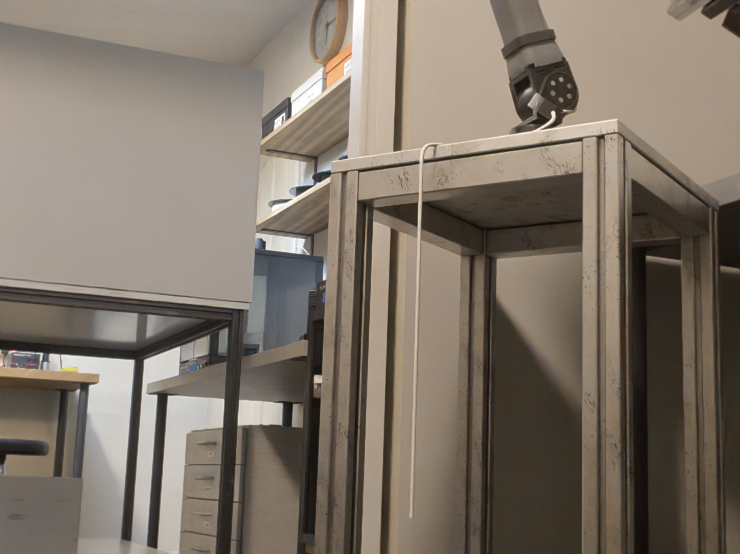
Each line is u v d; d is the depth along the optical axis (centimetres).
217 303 289.3
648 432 179.8
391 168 131.5
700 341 143.0
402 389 162.8
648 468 178.7
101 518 522.9
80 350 390.0
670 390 182.9
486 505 156.8
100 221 279.7
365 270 133.8
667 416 181.9
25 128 275.7
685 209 135.8
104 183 281.6
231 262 291.9
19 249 270.7
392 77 170.0
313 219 416.6
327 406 130.3
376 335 162.3
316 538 127.9
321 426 130.2
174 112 291.9
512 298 172.9
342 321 131.2
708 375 141.0
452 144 127.4
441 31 175.0
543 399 172.5
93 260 277.5
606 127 117.6
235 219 294.2
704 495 138.8
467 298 161.4
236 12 491.4
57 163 277.6
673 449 181.4
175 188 288.9
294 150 441.1
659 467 179.7
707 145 194.3
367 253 134.5
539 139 121.5
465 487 156.4
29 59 278.8
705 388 140.9
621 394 112.2
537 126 140.4
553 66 142.8
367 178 133.1
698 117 194.5
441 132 172.2
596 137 118.1
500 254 160.7
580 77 185.0
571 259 178.7
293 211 405.4
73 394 526.2
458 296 169.0
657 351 183.0
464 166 126.2
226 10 489.7
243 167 297.4
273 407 466.8
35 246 272.3
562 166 119.7
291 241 463.2
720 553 137.5
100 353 392.6
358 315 131.8
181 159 290.7
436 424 164.2
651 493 178.2
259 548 320.5
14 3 490.3
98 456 526.6
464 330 160.7
